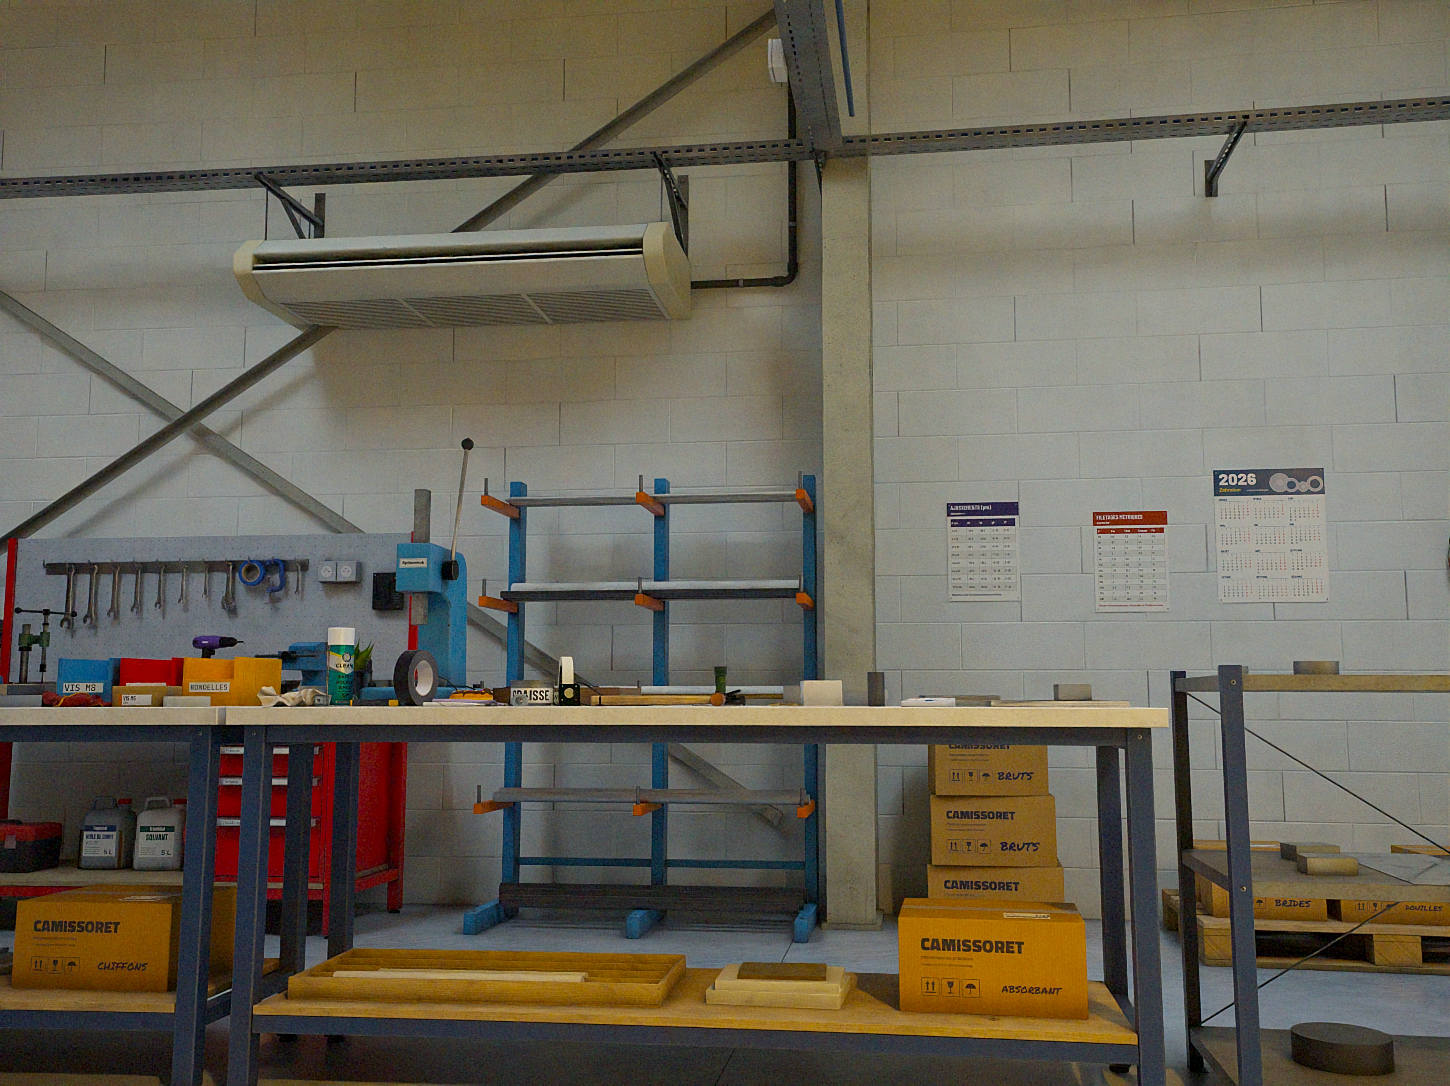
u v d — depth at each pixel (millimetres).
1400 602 5450
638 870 5752
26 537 6194
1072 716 2835
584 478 5982
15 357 6434
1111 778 3309
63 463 6339
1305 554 5517
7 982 3325
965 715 2866
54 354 6408
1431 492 5481
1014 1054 2810
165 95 6481
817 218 5968
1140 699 5545
